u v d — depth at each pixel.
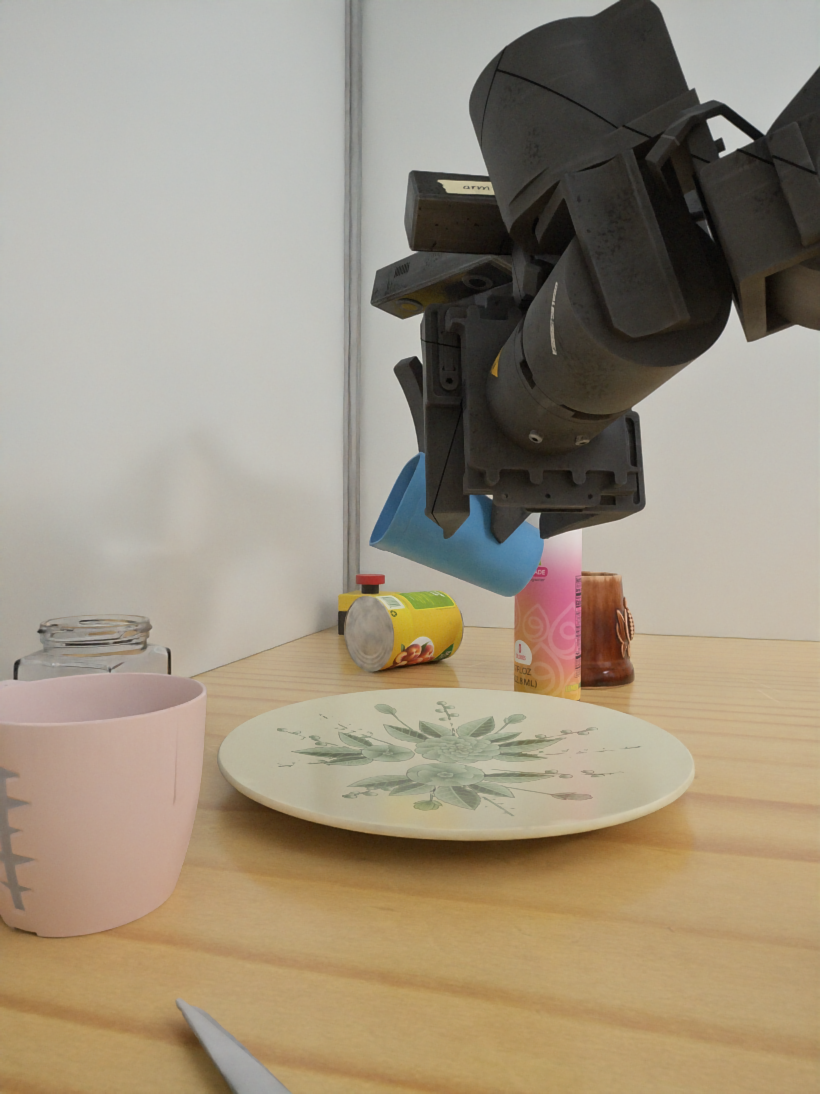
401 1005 0.228
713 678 0.722
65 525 0.547
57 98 0.534
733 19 0.973
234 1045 0.201
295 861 0.325
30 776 0.252
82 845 0.257
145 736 0.265
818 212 0.195
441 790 0.380
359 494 1.116
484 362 0.337
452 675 0.729
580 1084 0.196
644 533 1.012
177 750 0.277
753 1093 0.194
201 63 0.718
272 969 0.246
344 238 1.099
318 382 1.009
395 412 1.102
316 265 0.998
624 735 0.462
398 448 1.102
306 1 0.957
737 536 0.982
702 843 0.346
